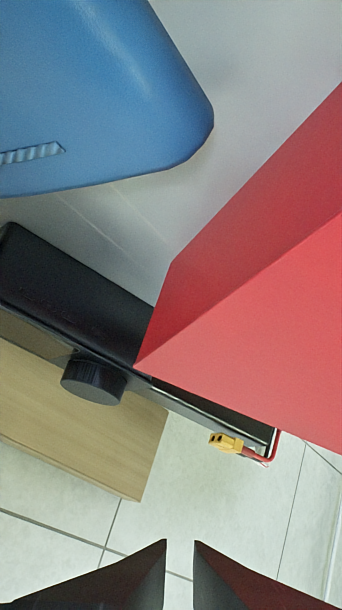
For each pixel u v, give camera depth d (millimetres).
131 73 154
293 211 157
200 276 220
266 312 177
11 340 326
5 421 390
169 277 271
